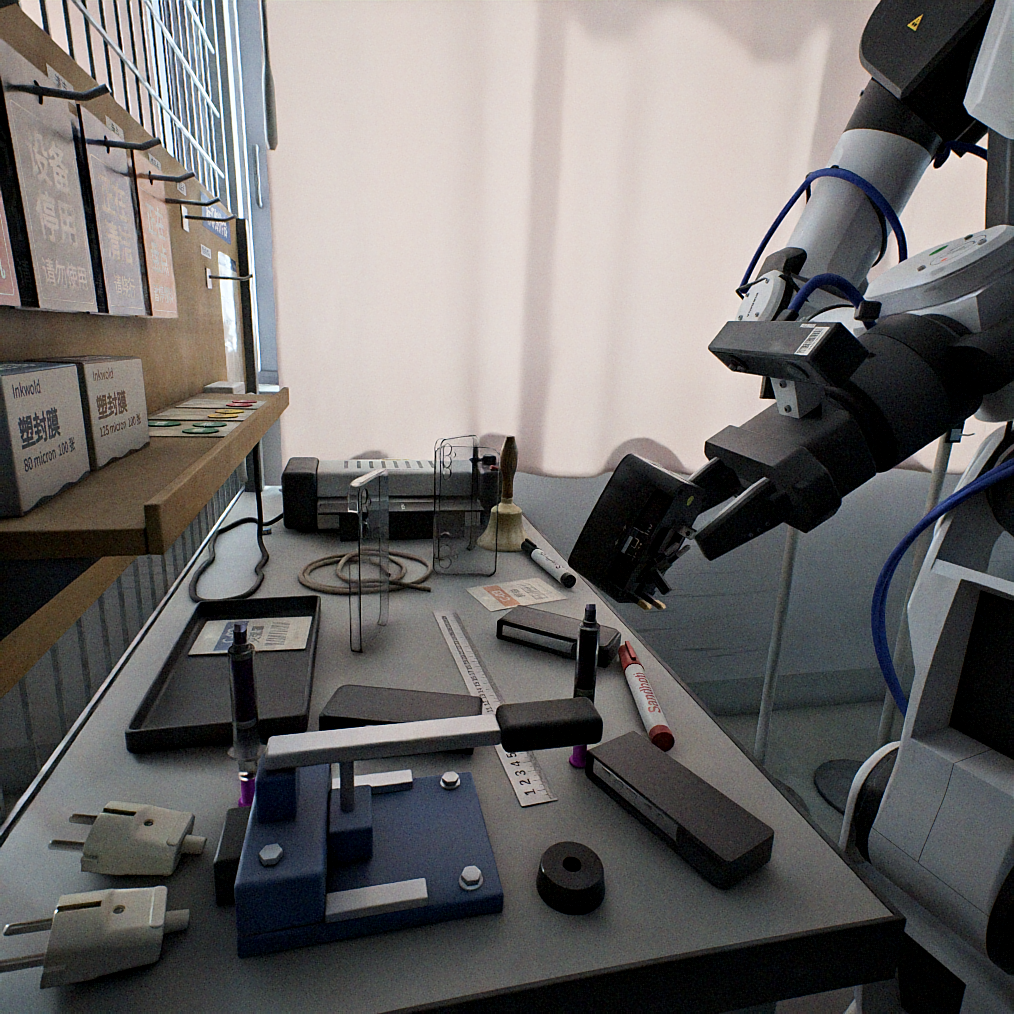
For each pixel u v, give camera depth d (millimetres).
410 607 713
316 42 1164
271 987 301
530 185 1330
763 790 446
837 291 691
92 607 1457
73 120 418
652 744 453
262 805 337
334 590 739
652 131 1362
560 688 561
